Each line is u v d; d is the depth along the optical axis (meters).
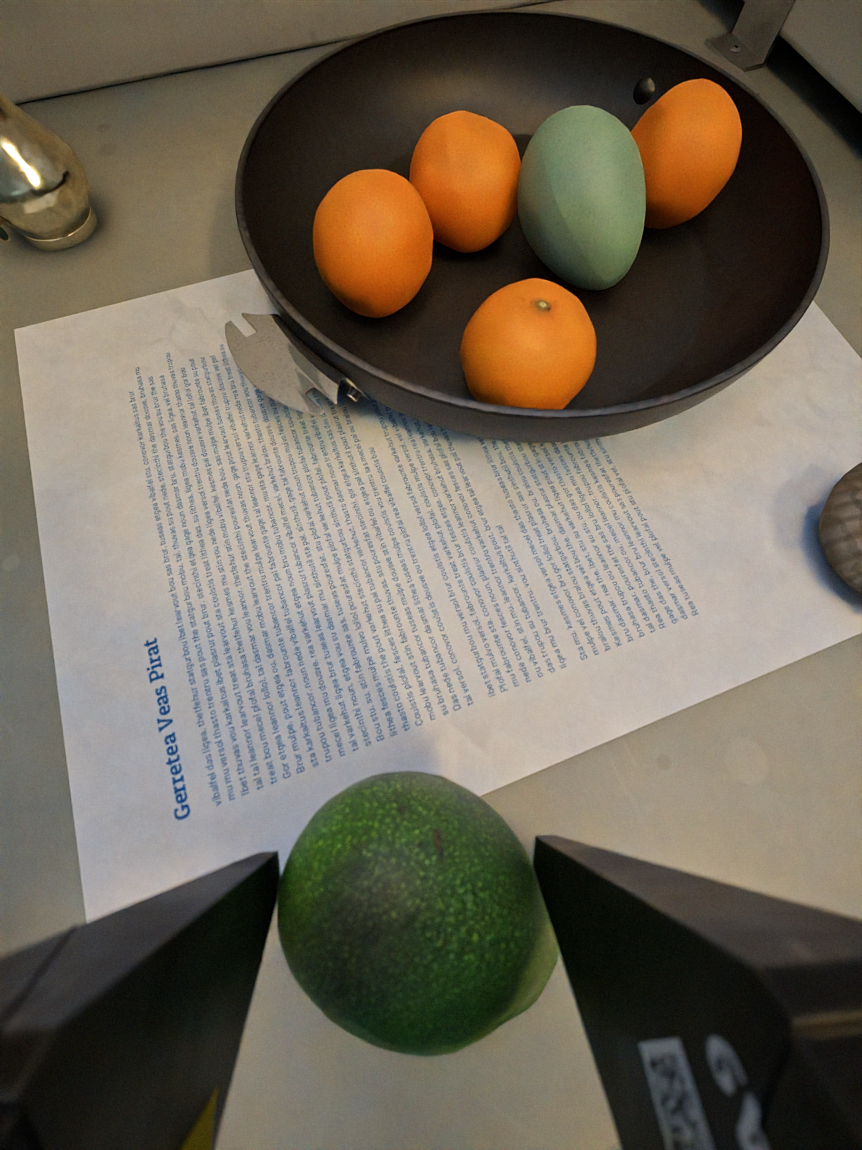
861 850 0.180
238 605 0.206
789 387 0.250
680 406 0.192
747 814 0.184
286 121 0.252
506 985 0.113
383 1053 0.158
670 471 0.232
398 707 0.194
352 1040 0.159
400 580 0.211
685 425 0.241
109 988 0.053
